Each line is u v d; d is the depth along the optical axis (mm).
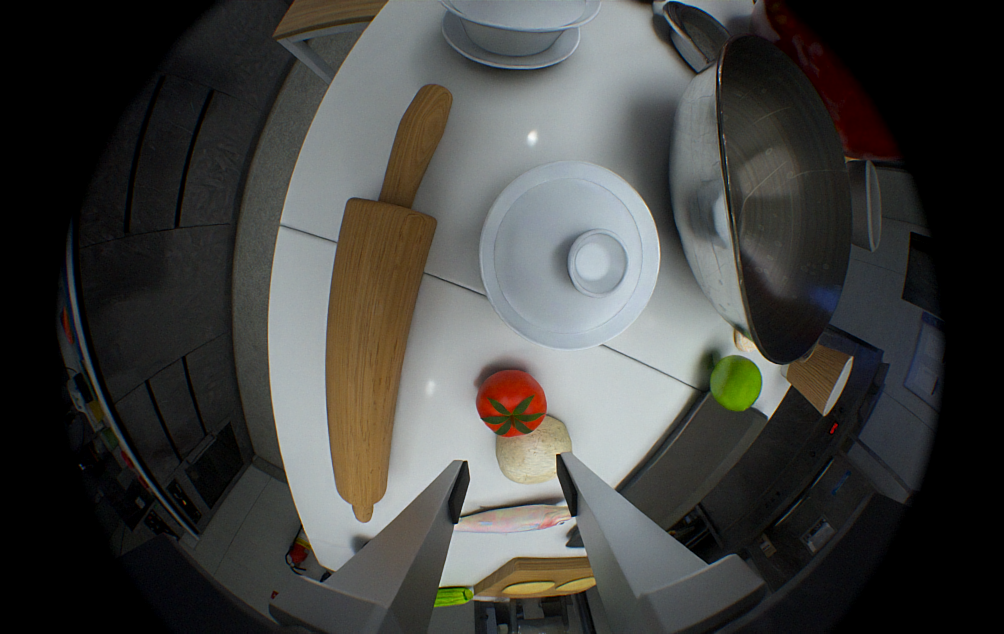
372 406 162
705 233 99
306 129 668
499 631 417
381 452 192
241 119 443
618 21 92
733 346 230
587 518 59
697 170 85
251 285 911
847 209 65
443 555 59
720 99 50
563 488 87
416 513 61
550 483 287
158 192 248
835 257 93
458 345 206
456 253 178
